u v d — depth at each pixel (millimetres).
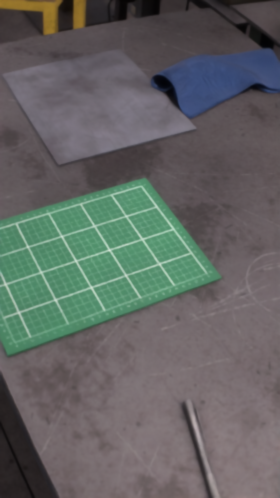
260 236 888
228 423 681
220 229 891
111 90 1112
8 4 1370
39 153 979
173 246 857
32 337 737
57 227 865
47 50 1209
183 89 1109
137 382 710
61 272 810
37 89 1101
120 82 1133
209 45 1270
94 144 999
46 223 869
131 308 779
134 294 794
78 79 1132
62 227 866
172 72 1101
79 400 688
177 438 665
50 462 633
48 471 626
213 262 847
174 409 689
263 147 1034
